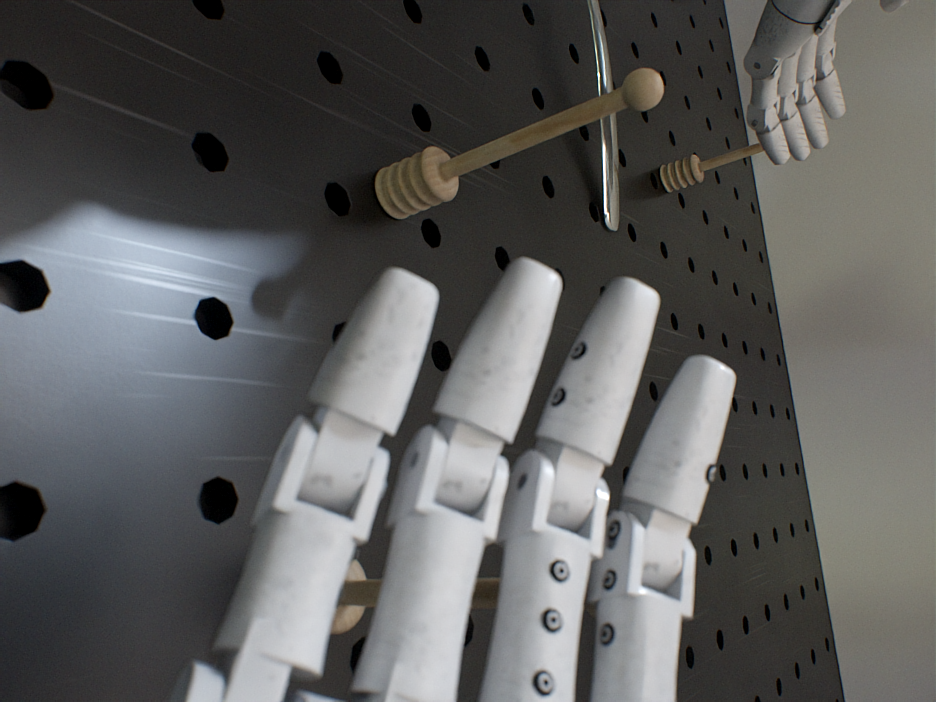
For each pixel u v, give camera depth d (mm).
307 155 257
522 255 362
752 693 497
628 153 500
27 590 163
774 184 757
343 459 108
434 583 108
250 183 235
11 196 176
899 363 675
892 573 661
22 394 170
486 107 361
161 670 183
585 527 128
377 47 300
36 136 183
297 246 245
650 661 121
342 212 271
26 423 169
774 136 421
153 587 186
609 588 129
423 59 325
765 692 517
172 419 198
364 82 289
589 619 349
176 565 192
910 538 656
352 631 234
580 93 454
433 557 109
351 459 109
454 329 306
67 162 188
